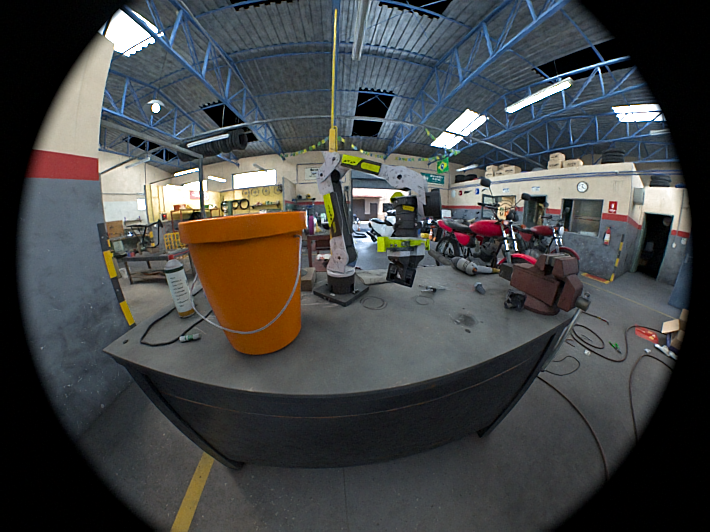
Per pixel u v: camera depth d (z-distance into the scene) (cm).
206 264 21.2
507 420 56.9
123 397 45.4
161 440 37.3
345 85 381.5
